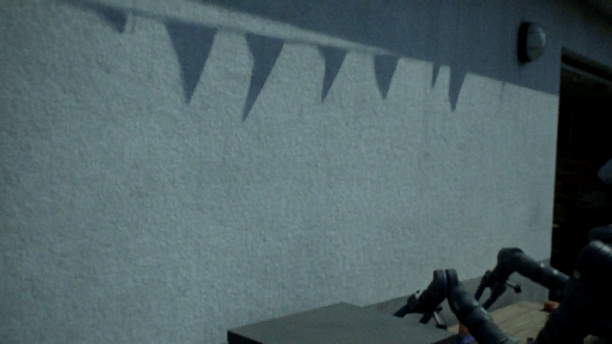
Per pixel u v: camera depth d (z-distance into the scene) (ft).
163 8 4.829
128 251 4.704
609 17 12.988
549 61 10.700
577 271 4.928
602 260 4.834
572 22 11.424
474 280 9.003
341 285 6.677
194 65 5.078
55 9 4.191
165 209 4.936
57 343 4.320
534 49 9.614
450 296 5.975
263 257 5.778
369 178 6.959
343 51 6.504
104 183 4.527
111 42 4.513
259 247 5.733
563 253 18.495
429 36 7.755
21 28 4.030
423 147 7.780
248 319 5.674
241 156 5.511
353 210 6.769
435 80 7.915
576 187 21.917
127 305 4.721
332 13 6.341
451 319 8.545
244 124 5.519
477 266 9.052
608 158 20.454
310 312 5.721
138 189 4.742
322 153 6.334
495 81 9.189
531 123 10.256
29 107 4.094
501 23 9.242
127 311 4.724
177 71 4.956
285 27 5.843
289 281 6.060
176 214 5.018
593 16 11.817
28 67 4.076
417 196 7.732
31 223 4.142
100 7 4.435
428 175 7.903
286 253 6.008
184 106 5.024
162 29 4.831
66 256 4.337
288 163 5.966
